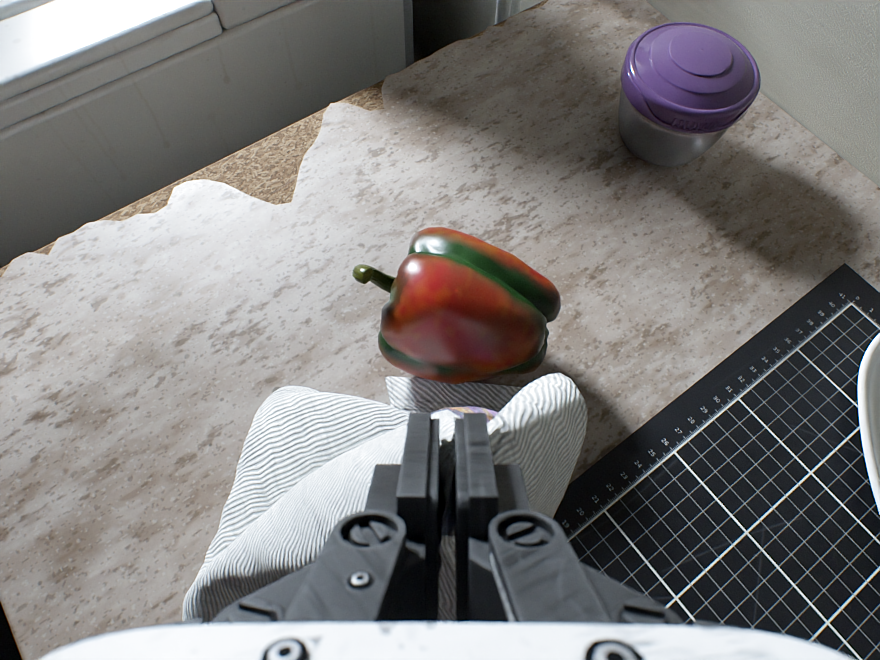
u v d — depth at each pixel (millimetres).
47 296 361
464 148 417
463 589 112
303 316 359
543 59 456
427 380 340
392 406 334
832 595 296
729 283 375
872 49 370
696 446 327
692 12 459
